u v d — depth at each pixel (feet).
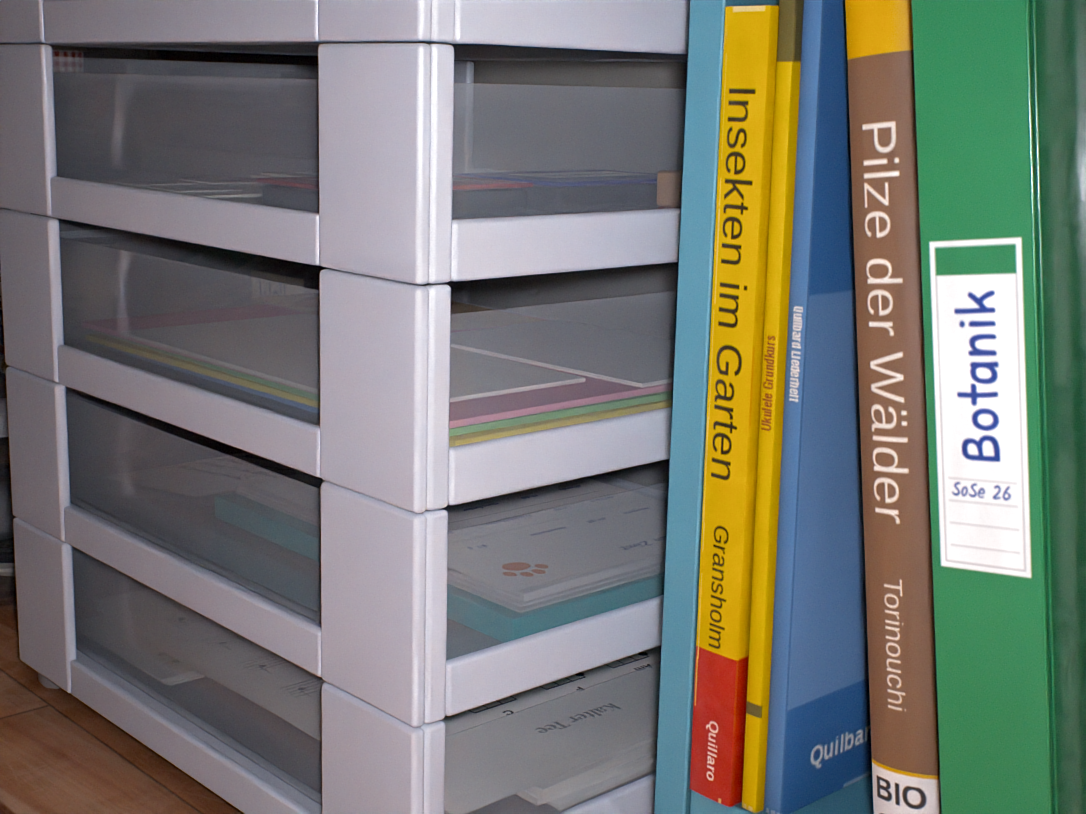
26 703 2.609
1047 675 1.355
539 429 1.965
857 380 1.745
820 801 1.824
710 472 1.758
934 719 1.564
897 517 1.556
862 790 1.855
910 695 1.572
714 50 1.676
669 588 1.830
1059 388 1.349
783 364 1.688
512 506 2.412
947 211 1.371
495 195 2.126
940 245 1.380
